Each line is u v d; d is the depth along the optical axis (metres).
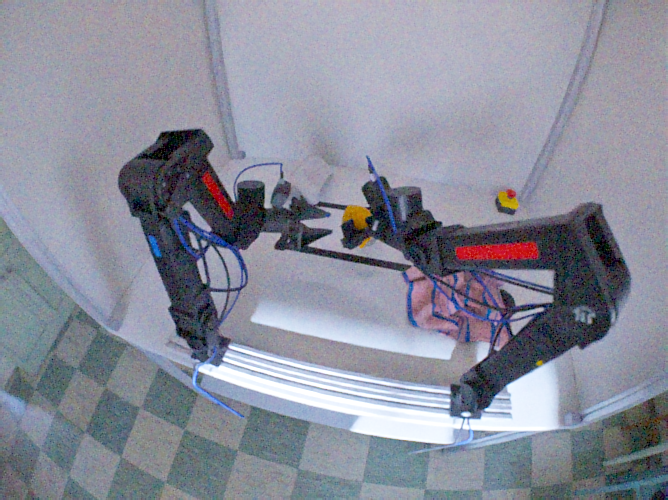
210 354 0.501
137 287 0.670
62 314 1.421
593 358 0.475
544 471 0.985
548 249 0.227
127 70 0.486
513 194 0.876
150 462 1.008
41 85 0.290
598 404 0.390
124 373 1.300
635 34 0.299
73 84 0.361
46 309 1.262
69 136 0.398
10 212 0.290
